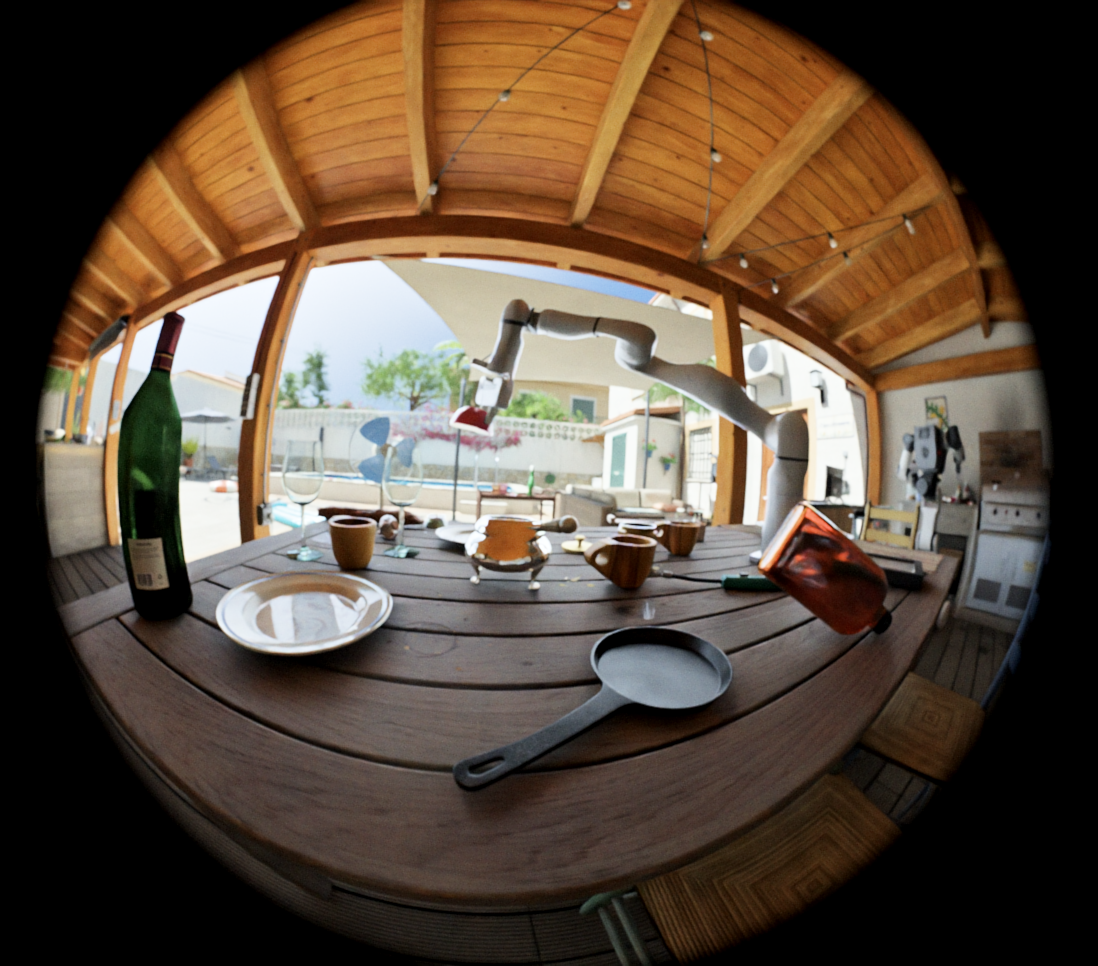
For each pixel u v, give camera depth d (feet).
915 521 2.040
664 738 0.446
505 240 3.849
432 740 0.420
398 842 0.167
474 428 2.422
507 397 2.181
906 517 2.259
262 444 3.398
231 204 1.829
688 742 0.419
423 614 0.972
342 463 29.877
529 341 9.485
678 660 0.741
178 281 2.415
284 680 0.435
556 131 2.406
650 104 1.706
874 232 1.820
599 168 2.754
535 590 1.330
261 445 3.375
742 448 4.586
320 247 3.258
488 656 0.770
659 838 0.201
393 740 0.392
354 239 3.367
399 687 0.563
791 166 1.655
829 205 2.126
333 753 0.301
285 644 0.511
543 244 3.942
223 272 2.845
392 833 0.181
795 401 10.502
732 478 4.560
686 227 3.983
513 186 3.499
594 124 2.228
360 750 0.337
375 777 0.285
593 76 1.381
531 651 0.819
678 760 0.373
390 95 1.362
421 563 1.545
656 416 22.237
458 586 1.289
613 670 0.715
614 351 9.848
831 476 6.830
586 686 0.657
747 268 4.561
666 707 0.499
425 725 0.459
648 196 3.477
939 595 0.550
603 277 5.406
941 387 3.319
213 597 0.597
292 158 1.709
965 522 2.067
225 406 27.561
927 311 2.533
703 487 17.618
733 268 4.695
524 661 0.762
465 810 0.265
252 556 1.069
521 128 2.352
